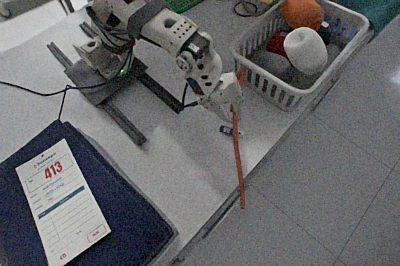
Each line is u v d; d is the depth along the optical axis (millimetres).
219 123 489
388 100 1496
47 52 617
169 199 424
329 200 1238
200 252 1163
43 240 267
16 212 287
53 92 552
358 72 1611
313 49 409
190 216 409
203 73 349
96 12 377
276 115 490
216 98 383
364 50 1701
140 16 328
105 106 499
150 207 294
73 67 548
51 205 285
